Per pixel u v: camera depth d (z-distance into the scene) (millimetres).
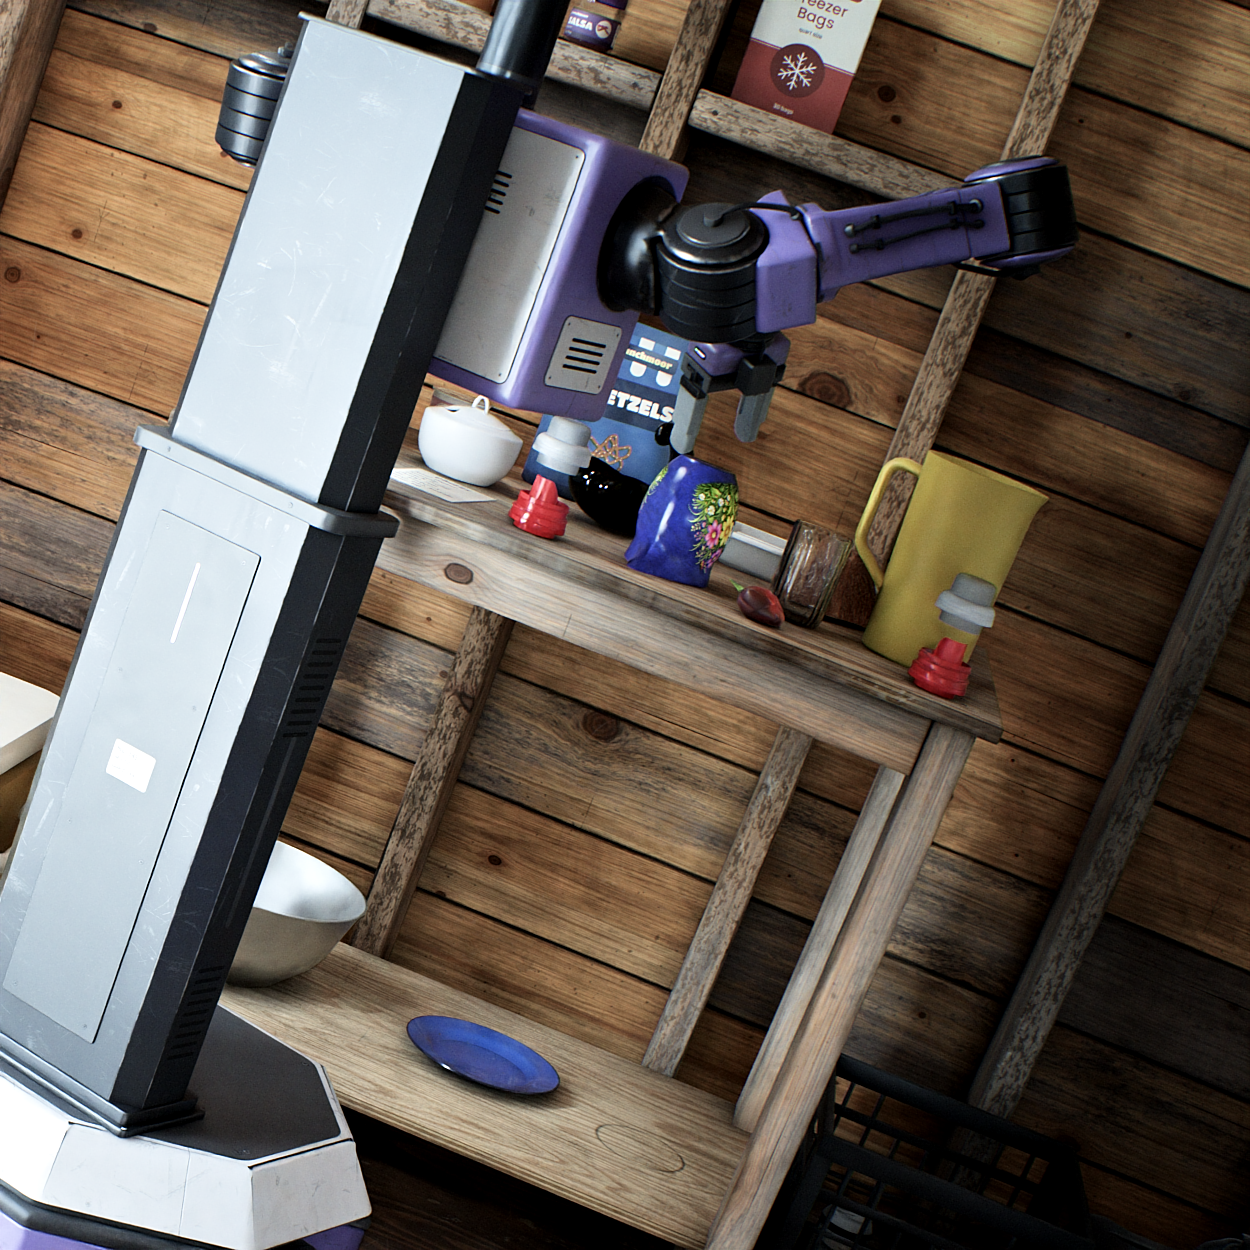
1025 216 2164
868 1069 3137
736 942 3353
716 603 2644
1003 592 3152
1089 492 3092
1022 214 2164
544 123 2164
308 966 3058
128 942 2332
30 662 3558
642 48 3135
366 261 2150
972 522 2606
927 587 2639
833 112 2988
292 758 2289
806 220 2151
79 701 2348
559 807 3383
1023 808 3203
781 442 3195
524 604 2659
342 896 3160
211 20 3285
